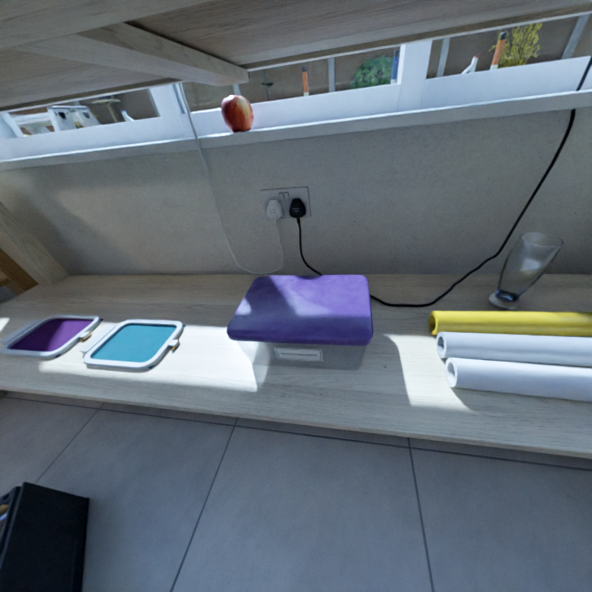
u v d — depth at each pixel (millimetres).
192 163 649
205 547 436
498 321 452
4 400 743
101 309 702
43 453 601
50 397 735
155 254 887
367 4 226
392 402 395
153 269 941
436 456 512
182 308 665
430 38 362
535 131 502
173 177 683
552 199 580
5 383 512
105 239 874
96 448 598
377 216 671
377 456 523
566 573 373
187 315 637
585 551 388
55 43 172
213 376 472
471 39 3506
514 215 616
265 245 789
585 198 569
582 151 512
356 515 451
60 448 607
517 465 486
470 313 469
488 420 358
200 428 612
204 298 694
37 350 581
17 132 835
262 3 199
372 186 620
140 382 478
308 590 385
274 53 350
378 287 651
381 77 3628
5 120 806
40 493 425
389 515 446
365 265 784
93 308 710
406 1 230
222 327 585
